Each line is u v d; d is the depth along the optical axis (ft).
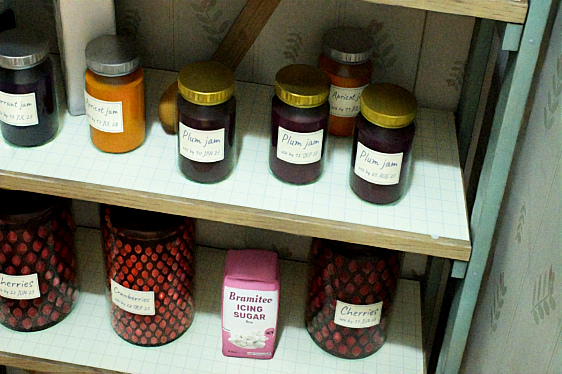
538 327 2.599
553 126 2.672
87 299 4.135
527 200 2.911
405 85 3.907
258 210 3.185
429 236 3.148
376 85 3.212
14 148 3.365
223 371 3.849
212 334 4.023
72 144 3.420
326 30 3.811
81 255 4.381
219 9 3.827
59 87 3.757
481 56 3.558
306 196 3.277
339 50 3.413
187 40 3.936
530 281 2.754
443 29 3.732
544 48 2.898
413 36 3.769
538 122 2.872
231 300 3.705
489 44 3.523
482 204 3.013
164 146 3.464
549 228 2.593
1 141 3.395
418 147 3.619
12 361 3.829
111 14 3.384
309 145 3.205
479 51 3.547
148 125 3.577
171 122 3.444
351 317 3.778
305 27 3.817
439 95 3.912
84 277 4.255
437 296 4.575
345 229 3.150
